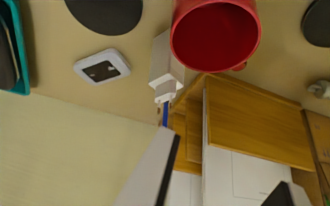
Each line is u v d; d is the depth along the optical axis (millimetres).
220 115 341
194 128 398
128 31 314
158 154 54
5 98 464
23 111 467
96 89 447
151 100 466
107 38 338
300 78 383
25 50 355
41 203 412
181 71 297
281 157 356
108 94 459
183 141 447
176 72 286
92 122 518
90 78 395
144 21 309
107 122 533
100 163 486
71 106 514
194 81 398
